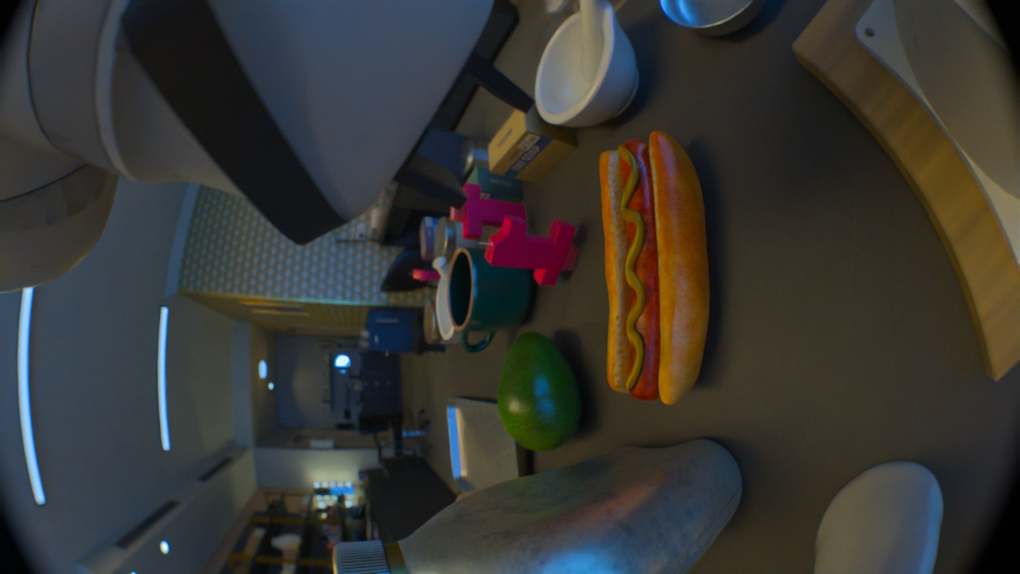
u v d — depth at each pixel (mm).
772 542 89
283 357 5229
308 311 2950
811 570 60
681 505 95
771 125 118
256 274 2290
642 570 71
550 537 84
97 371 733
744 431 126
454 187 82
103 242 848
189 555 943
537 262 258
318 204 52
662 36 178
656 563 73
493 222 317
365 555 83
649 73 195
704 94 155
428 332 526
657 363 149
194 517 1249
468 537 96
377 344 2595
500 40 2321
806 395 98
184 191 1910
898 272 59
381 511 2294
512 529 94
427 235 563
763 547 92
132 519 631
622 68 175
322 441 3766
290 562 1405
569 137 272
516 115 265
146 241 1381
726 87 140
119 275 1048
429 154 2035
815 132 94
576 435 254
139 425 1093
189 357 2124
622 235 174
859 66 55
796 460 94
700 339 139
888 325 63
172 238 1797
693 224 143
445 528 107
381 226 2539
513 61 2200
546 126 261
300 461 3462
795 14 84
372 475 3639
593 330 248
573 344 270
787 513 88
